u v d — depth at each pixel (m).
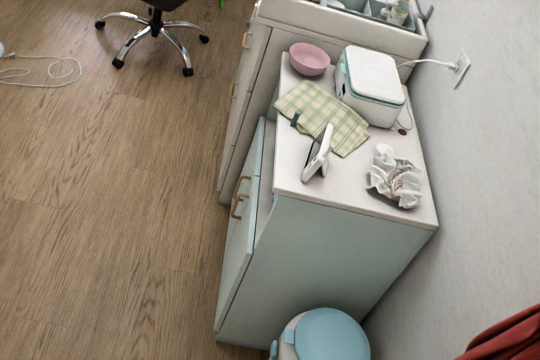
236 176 2.072
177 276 1.897
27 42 2.578
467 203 1.205
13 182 1.981
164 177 2.210
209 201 2.186
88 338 1.650
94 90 2.467
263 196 1.553
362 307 1.552
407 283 1.409
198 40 3.001
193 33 3.038
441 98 1.466
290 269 1.435
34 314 1.654
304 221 1.287
